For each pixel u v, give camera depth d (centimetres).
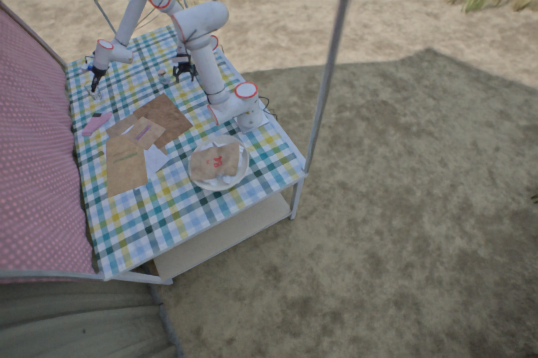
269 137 129.8
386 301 162.1
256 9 335.6
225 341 153.3
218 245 160.9
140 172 121.8
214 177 106.6
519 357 145.3
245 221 168.1
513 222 184.7
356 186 203.2
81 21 341.4
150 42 175.4
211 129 133.1
